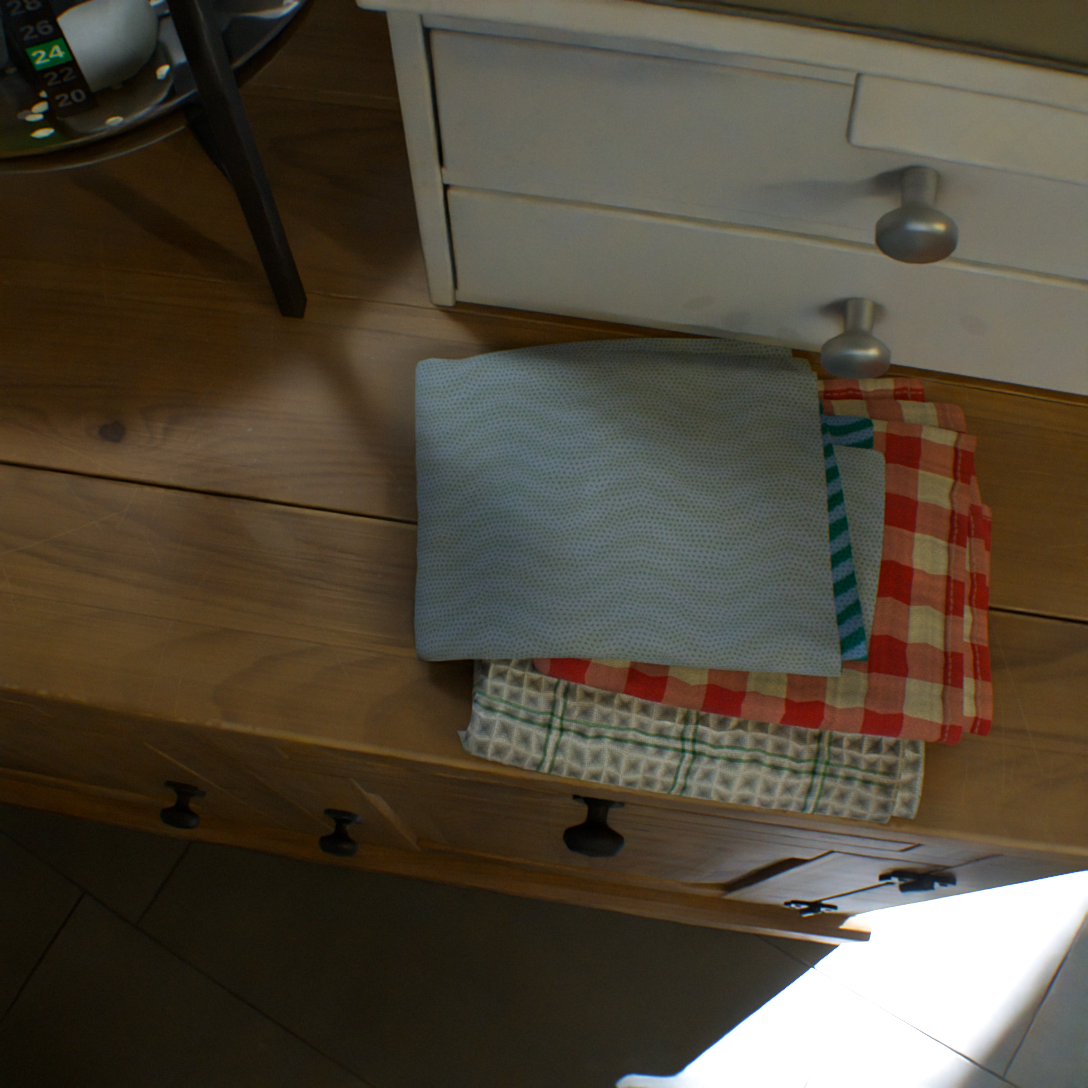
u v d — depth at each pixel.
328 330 0.568
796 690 0.496
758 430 0.528
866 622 0.503
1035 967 1.295
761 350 0.562
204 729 0.534
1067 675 0.525
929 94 0.297
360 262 0.577
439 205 0.492
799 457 0.521
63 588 0.538
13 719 0.758
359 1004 1.294
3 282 0.577
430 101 0.432
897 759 0.500
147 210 0.585
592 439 0.522
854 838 0.667
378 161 0.590
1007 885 0.781
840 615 0.493
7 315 0.572
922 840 0.524
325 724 0.523
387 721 0.523
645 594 0.496
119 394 0.561
